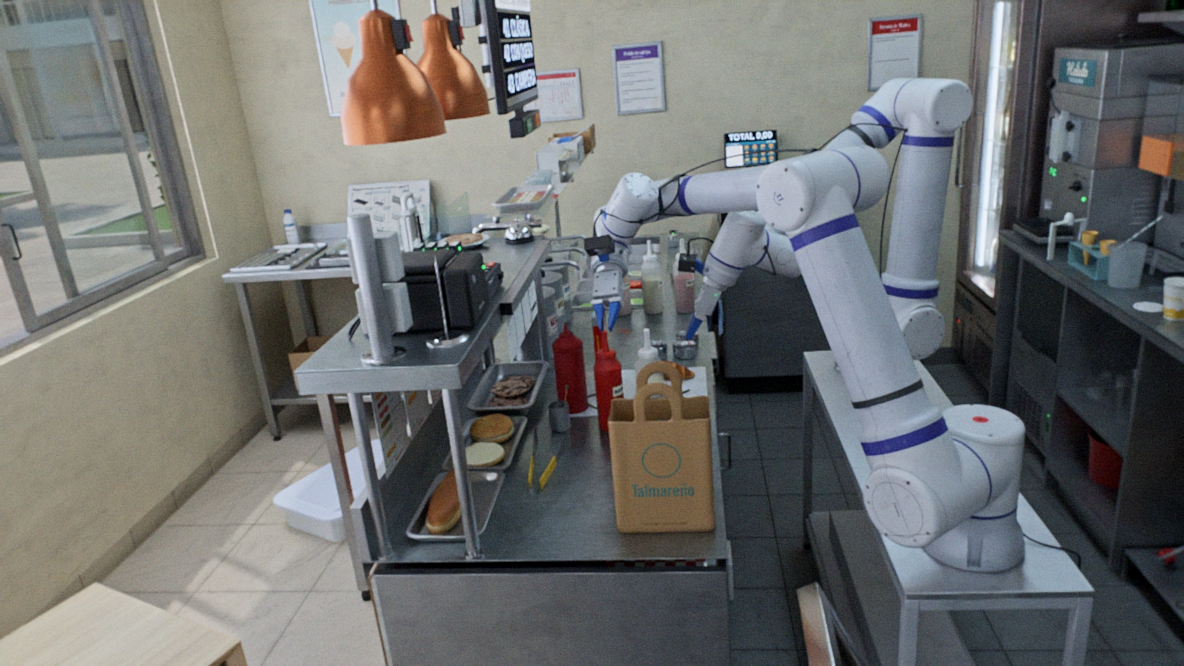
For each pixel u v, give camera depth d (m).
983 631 2.536
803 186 1.501
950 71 3.952
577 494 1.762
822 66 4.002
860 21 3.916
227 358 4.113
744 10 3.951
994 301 3.716
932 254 2.259
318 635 2.782
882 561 2.498
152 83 3.768
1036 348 3.268
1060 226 3.226
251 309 4.036
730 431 3.925
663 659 1.601
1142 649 2.412
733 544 3.070
